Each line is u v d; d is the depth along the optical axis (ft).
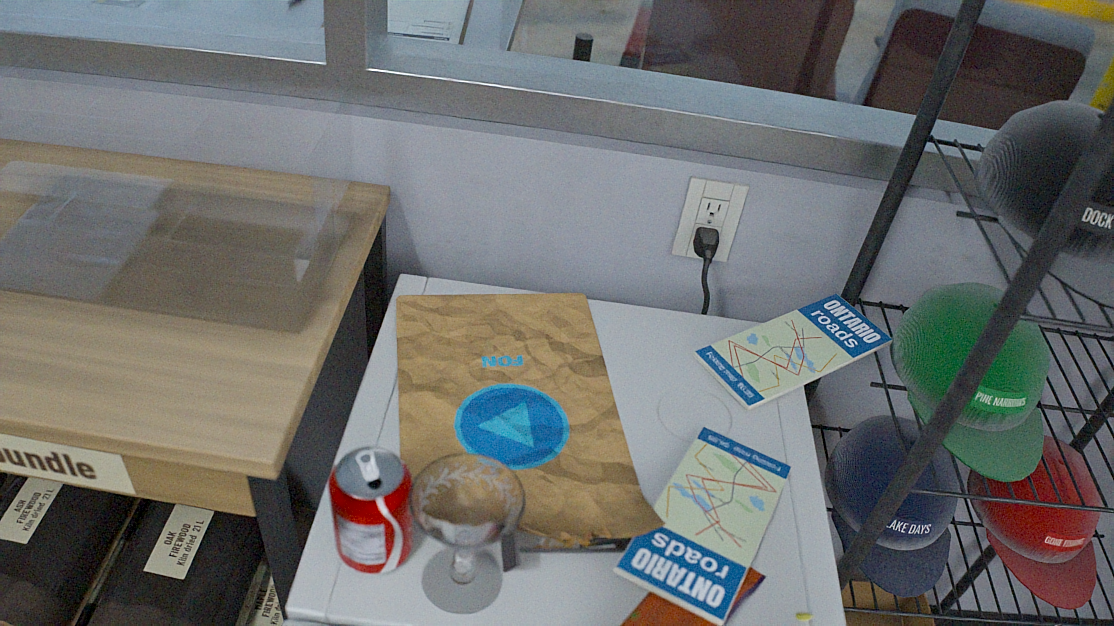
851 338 3.215
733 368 3.070
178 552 3.788
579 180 3.278
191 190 3.109
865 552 2.905
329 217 3.083
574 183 3.289
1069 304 3.507
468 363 2.964
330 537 2.369
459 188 3.339
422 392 2.834
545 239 3.477
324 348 2.614
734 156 3.255
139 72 3.161
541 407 2.851
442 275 3.640
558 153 3.205
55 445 2.287
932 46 5.899
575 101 3.145
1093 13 16.979
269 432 2.301
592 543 2.417
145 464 2.308
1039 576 3.400
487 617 2.246
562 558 2.418
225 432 2.279
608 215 3.378
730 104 3.241
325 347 2.625
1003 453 2.844
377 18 3.131
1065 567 3.449
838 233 3.356
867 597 4.790
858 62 12.826
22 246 2.749
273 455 2.243
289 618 2.222
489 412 2.805
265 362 2.497
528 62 3.301
